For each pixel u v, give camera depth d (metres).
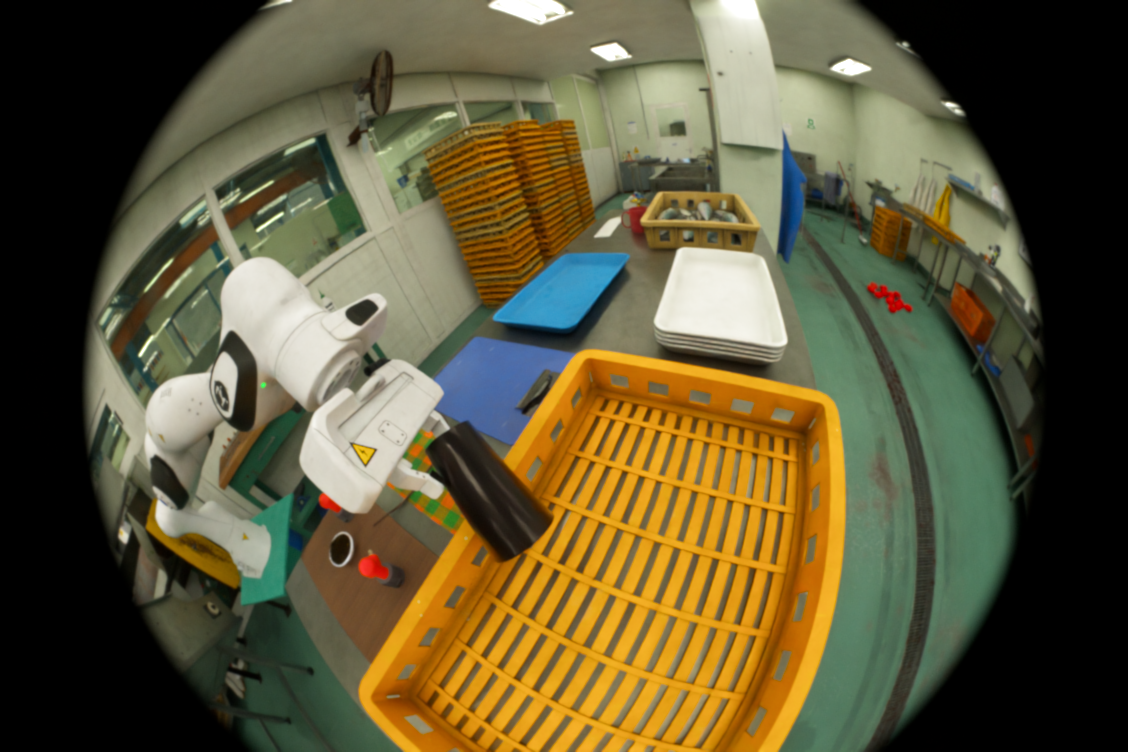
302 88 0.590
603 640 0.228
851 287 1.799
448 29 0.806
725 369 0.458
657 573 0.269
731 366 0.459
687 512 0.315
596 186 5.059
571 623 0.252
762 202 1.591
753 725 0.103
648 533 0.304
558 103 3.328
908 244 1.864
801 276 2.062
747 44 0.649
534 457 0.362
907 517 0.582
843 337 1.437
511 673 0.212
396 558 0.337
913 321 1.278
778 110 0.940
